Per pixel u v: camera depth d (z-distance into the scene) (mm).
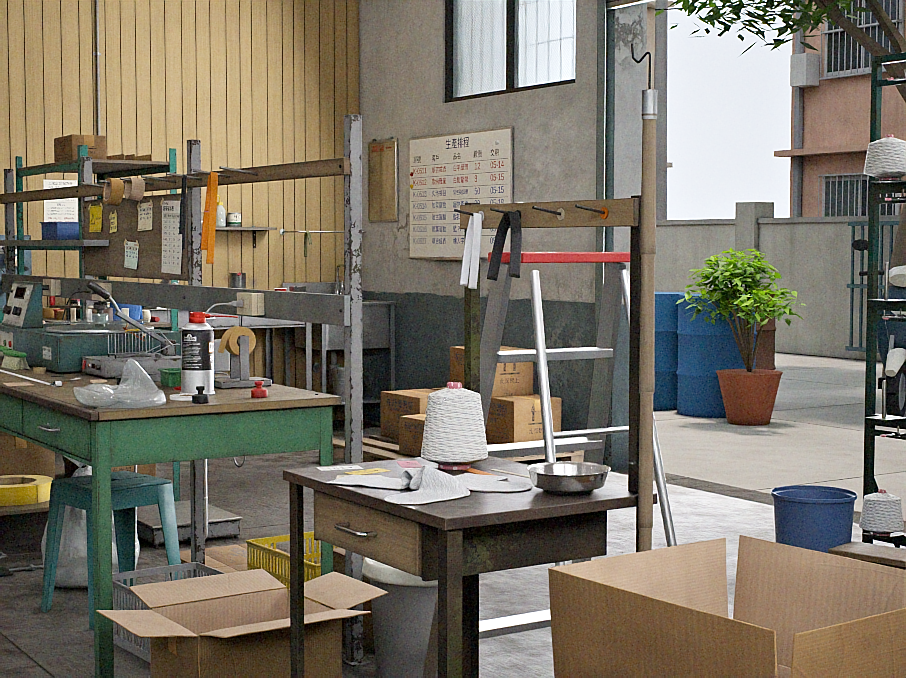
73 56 9060
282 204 9897
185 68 9465
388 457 7590
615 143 7815
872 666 1953
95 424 3832
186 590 3861
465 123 9040
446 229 9240
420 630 3927
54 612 4867
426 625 3927
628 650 2075
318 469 2837
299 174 4407
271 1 9770
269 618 3928
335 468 2845
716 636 1930
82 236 6215
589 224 2636
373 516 2554
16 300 5493
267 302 4629
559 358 3550
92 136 6560
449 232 9211
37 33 8931
